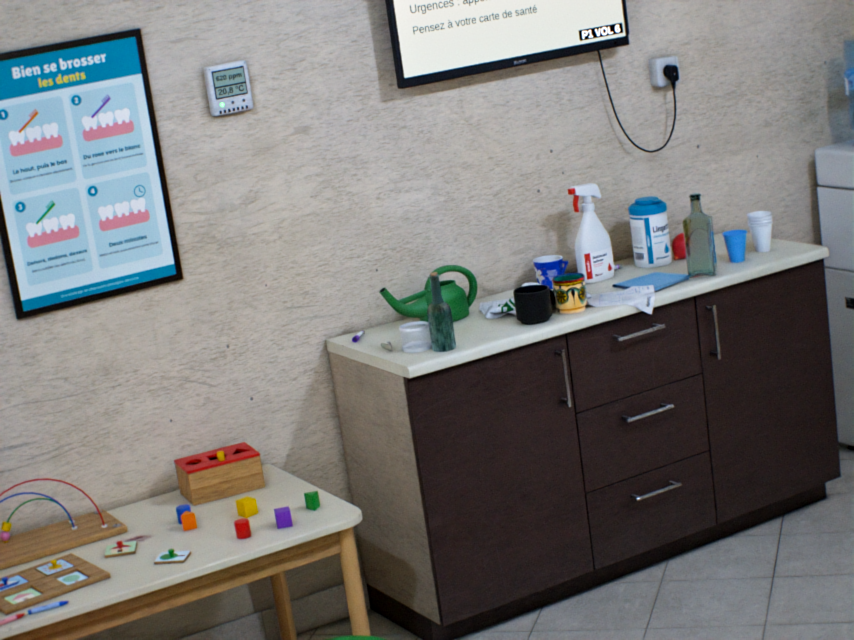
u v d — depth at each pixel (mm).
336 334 4538
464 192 4670
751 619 4304
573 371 4416
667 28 4931
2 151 4000
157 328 4281
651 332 4525
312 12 4363
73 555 3951
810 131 5263
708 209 5104
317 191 4448
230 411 4417
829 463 4927
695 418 4646
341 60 4425
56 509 4216
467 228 4692
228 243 4344
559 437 4426
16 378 4115
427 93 4567
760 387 4748
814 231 5332
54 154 4065
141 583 3756
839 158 5106
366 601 4698
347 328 4552
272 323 4440
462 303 4527
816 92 5253
